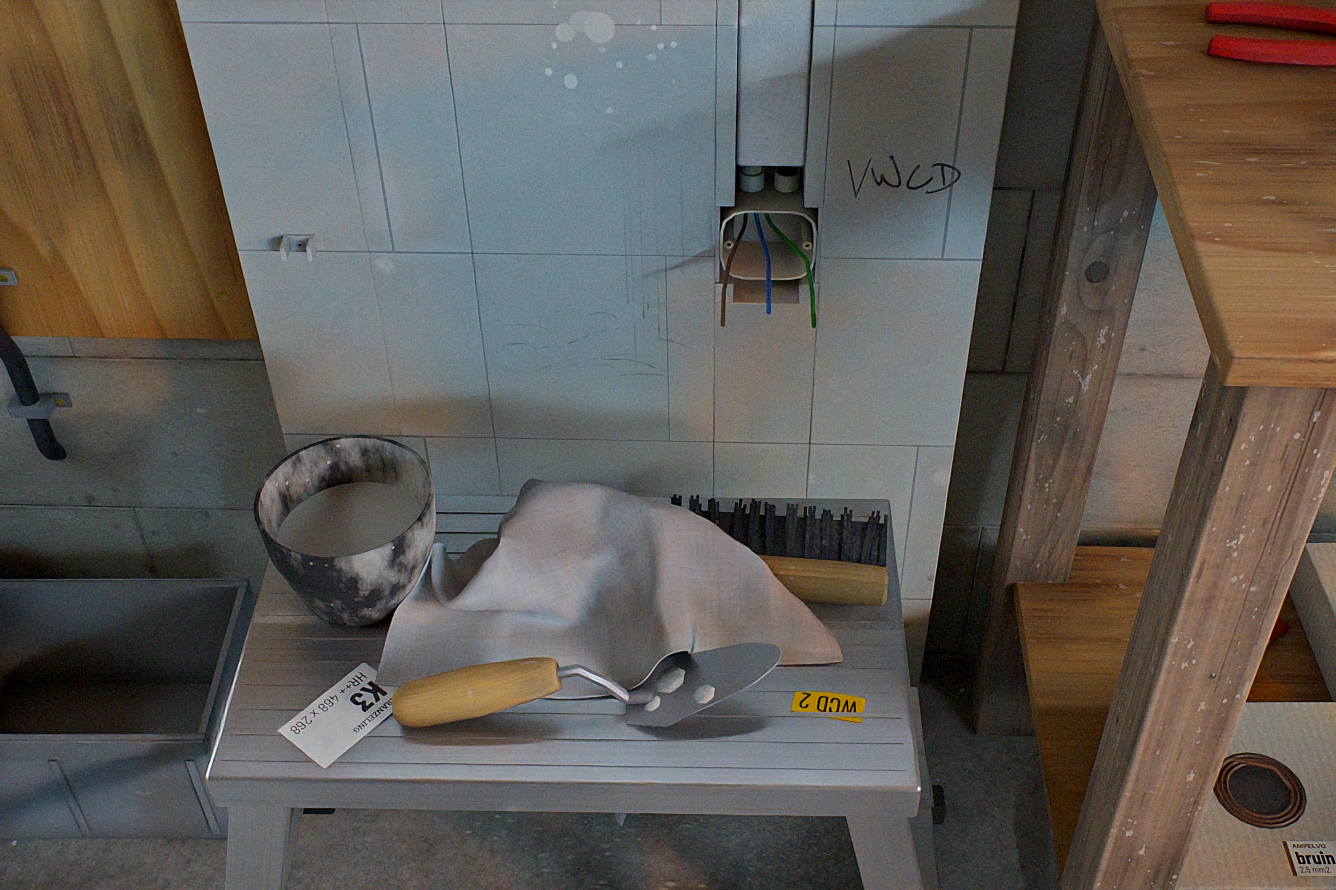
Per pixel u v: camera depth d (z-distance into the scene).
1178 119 0.906
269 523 1.146
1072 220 1.206
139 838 1.567
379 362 1.333
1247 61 0.950
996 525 1.571
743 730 1.084
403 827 1.570
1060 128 1.260
